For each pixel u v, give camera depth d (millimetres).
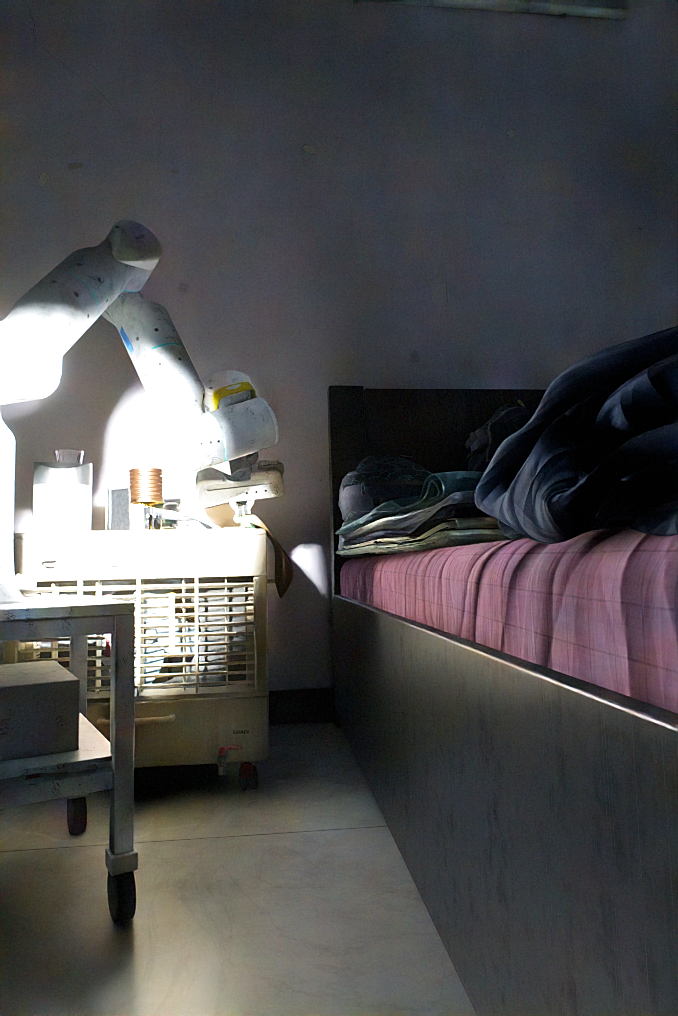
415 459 2075
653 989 354
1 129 2112
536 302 2252
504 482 572
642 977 364
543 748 491
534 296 2253
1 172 2100
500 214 2268
